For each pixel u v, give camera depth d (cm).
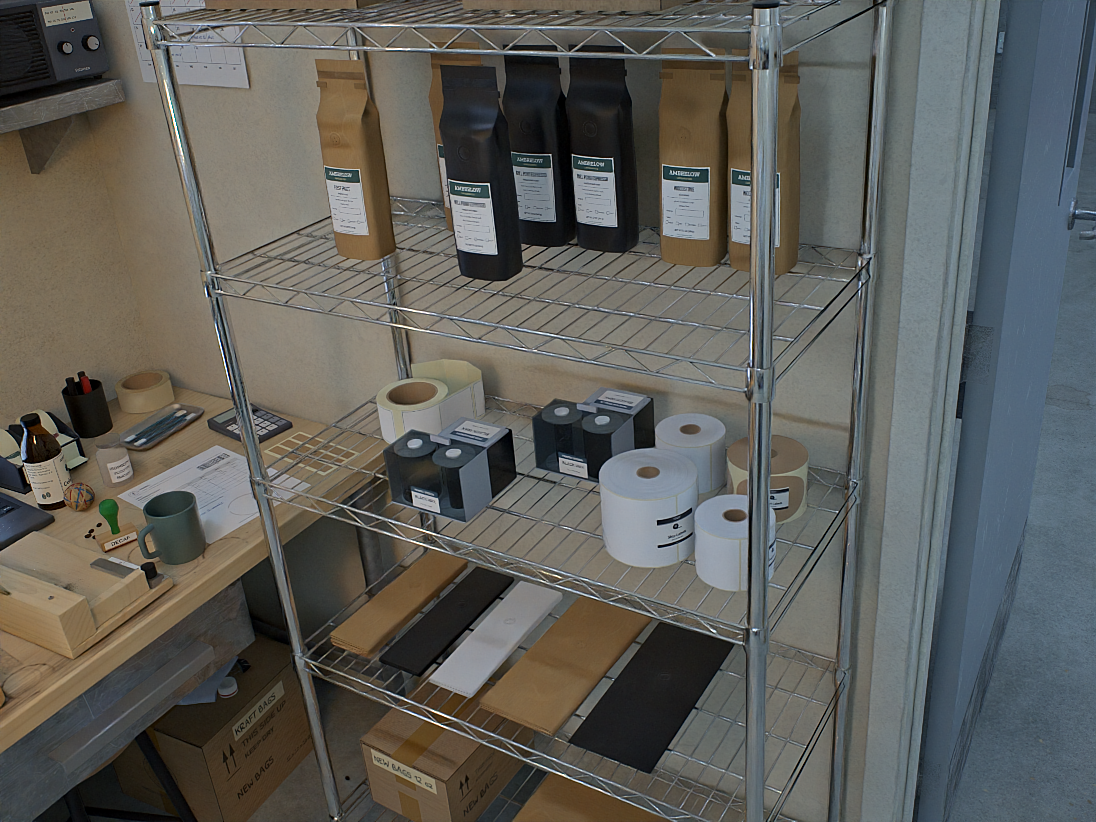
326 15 131.2
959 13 123.7
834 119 137.8
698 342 162.9
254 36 183.2
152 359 239.7
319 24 123.6
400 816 222.5
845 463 158.5
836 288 147.5
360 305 197.7
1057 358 383.8
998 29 686.8
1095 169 576.5
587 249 150.1
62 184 213.6
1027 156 144.0
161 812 228.2
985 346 153.8
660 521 137.2
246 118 192.5
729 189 135.1
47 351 217.5
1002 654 251.8
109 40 202.6
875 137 133.1
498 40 158.6
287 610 180.3
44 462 188.1
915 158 133.2
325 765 196.4
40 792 152.4
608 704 168.0
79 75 194.9
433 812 195.5
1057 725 231.2
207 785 214.7
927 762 191.2
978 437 160.3
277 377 219.3
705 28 100.2
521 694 170.1
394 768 196.5
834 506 162.7
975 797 215.9
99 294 225.3
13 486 198.9
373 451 203.0
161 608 164.3
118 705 160.3
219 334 157.7
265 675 225.8
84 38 193.2
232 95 191.9
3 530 184.5
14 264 208.1
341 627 187.5
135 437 213.8
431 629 186.6
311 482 194.5
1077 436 335.7
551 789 203.2
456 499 154.9
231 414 217.0
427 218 180.4
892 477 153.8
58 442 203.3
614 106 139.0
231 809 219.5
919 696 175.0
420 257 185.0
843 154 139.1
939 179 132.8
